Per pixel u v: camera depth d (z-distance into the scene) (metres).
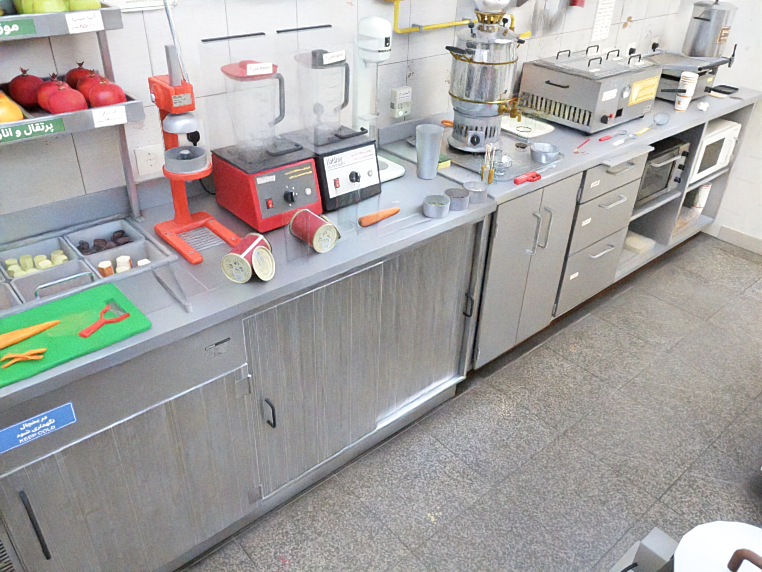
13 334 1.368
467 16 2.561
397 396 2.327
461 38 2.270
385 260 1.949
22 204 1.741
